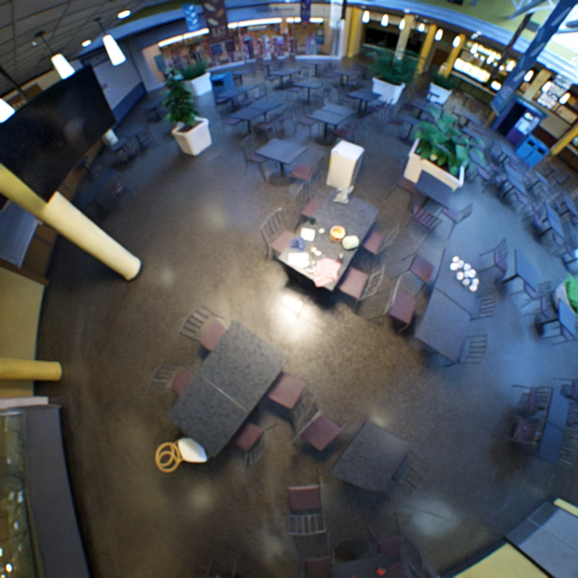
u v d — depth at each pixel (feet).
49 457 5.536
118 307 10.492
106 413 8.212
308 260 8.451
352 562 3.895
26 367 6.289
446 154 9.072
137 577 4.119
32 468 4.347
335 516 6.455
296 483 7.309
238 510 6.665
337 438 8.110
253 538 5.967
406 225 10.752
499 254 9.501
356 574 3.608
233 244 11.604
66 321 10.172
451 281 7.999
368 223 9.036
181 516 6.274
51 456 5.682
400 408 8.413
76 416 7.895
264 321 10.120
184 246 11.706
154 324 10.128
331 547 5.648
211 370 7.084
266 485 7.279
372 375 9.082
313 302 10.378
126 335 9.903
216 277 10.954
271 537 6.013
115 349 9.602
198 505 6.651
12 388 6.276
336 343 9.678
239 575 4.847
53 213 4.725
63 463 6.180
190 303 10.499
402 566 3.966
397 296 8.799
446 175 10.108
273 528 6.253
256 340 7.447
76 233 6.132
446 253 8.489
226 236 11.807
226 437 6.217
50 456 5.624
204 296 10.612
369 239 9.799
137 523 5.728
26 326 8.562
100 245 7.662
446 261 8.343
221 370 7.086
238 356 7.259
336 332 9.854
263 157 12.116
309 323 10.038
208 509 6.595
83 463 6.769
